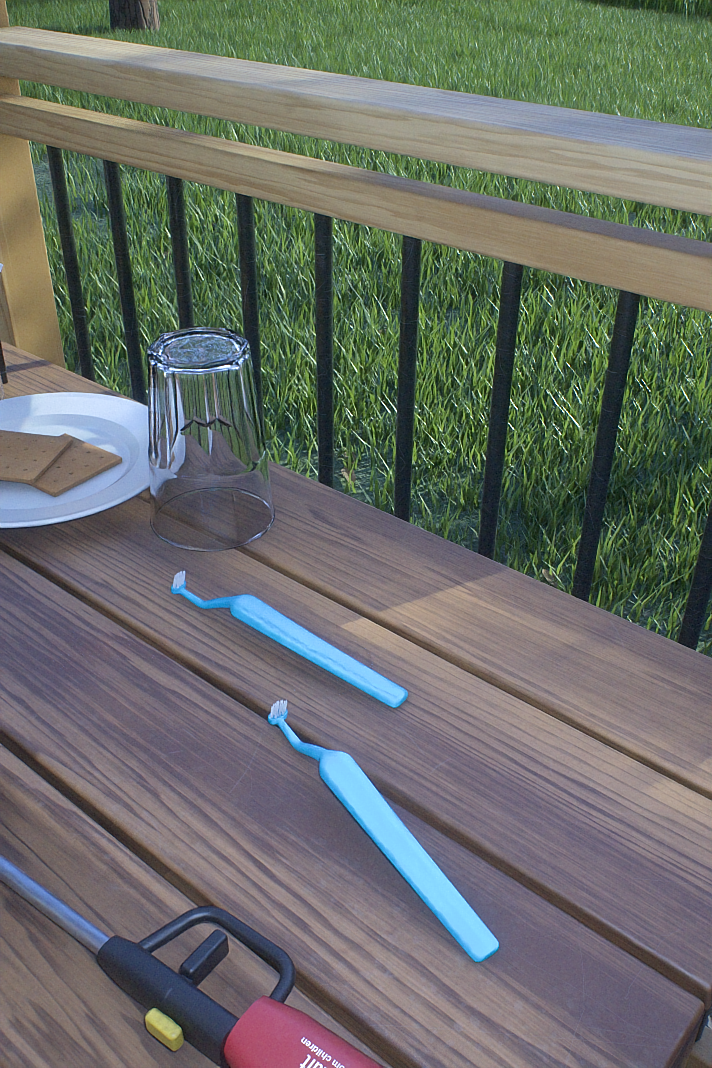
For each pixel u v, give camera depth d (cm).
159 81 86.6
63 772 49.3
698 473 223.7
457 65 773.4
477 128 68.4
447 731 51.9
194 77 83.7
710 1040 100.0
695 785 49.2
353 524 68.3
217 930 40.2
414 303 83.9
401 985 40.0
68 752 50.5
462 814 47.3
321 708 53.2
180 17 1046.8
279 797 48.1
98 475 72.4
